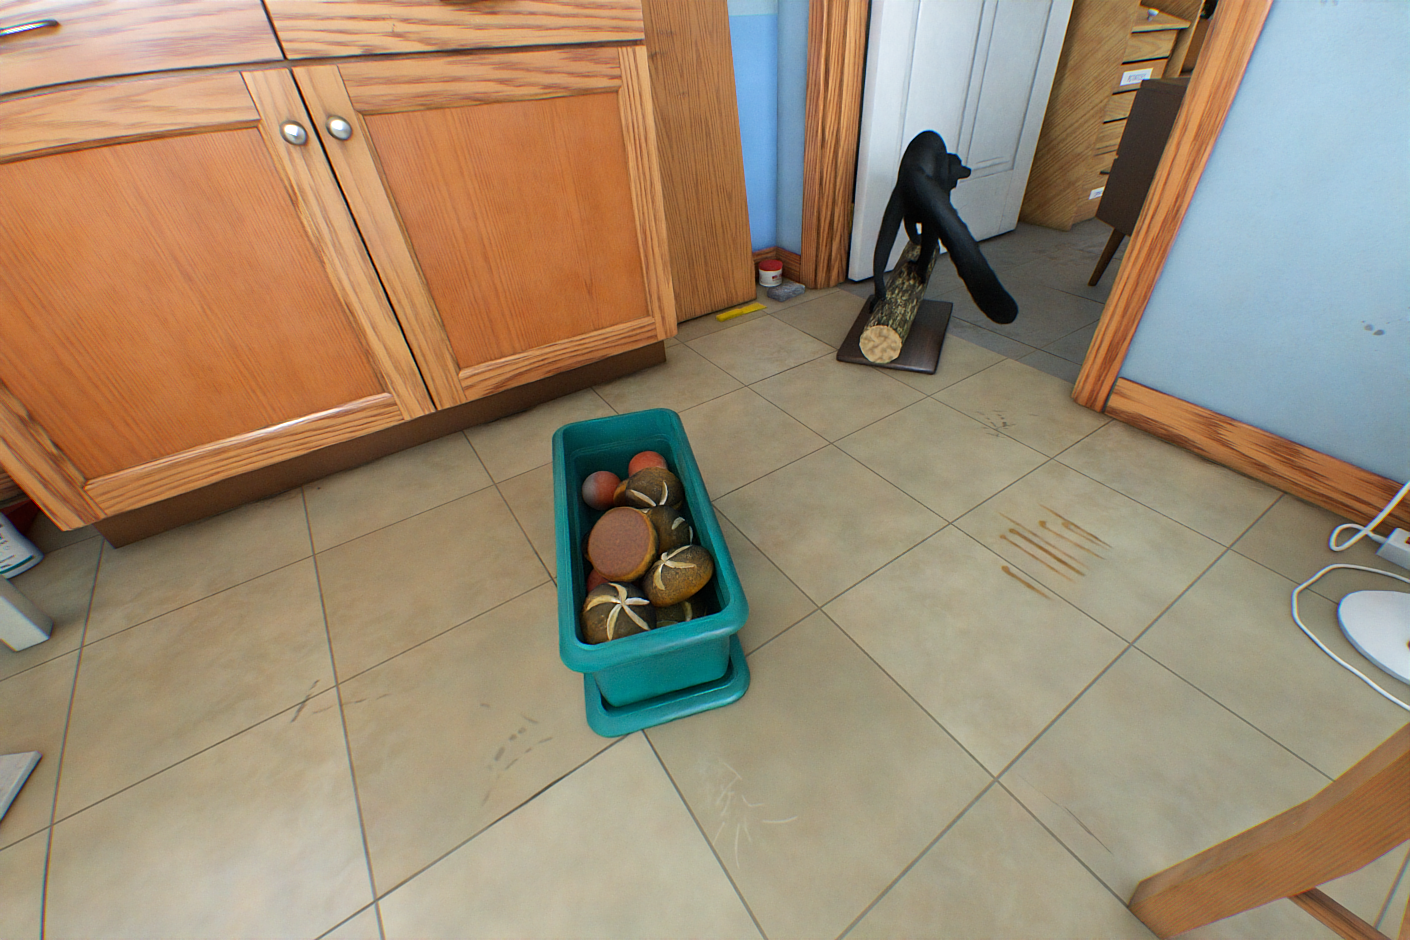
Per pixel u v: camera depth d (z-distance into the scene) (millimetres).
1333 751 700
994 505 1052
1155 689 767
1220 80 916
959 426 1252
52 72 678
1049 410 1292
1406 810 354
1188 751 704
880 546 978
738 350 1566
